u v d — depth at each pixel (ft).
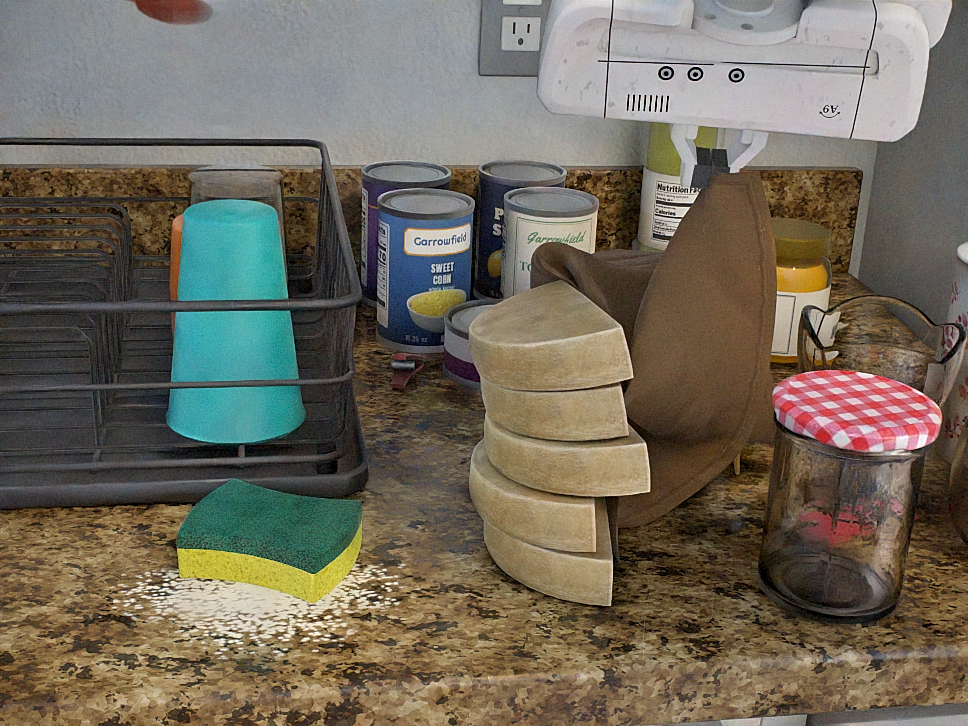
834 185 4.088
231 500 2.443
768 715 2.248
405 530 2.555
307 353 3.156
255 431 2.664
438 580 2.391
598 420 2.238
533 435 2.304
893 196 4.043
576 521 2.274
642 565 2.470
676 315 2.481
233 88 3.753
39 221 3.733
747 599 2.375
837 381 2.344
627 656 2.195
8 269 3.623
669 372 2.473
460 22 3.788
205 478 2.691
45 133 3.715
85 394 3.041
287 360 2.691
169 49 3.685
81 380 3.125
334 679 2.101
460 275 3.387
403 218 3.297
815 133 2.326
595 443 2.263
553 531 2.292
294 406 2.732
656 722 2.213
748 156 2.396
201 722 2.067
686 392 2.521
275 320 2.642
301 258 3.830
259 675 2.103
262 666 2.125
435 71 3.828
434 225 3.294
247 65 3.736
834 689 2.248
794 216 4.105
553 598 2.351
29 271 3.727
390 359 3.365
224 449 2.813
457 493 2.705
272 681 2.089
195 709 2.056
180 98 3.740
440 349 3.422
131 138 3.650
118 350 3.078
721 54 2.241
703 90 2.280
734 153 2.421
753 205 2.441
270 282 2.614
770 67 2.248
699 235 2.479
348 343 2.639
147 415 2.959
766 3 2.212
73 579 2.341
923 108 3.849
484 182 3.696
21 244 3.749
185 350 2.638
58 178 3.698
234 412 2.641
